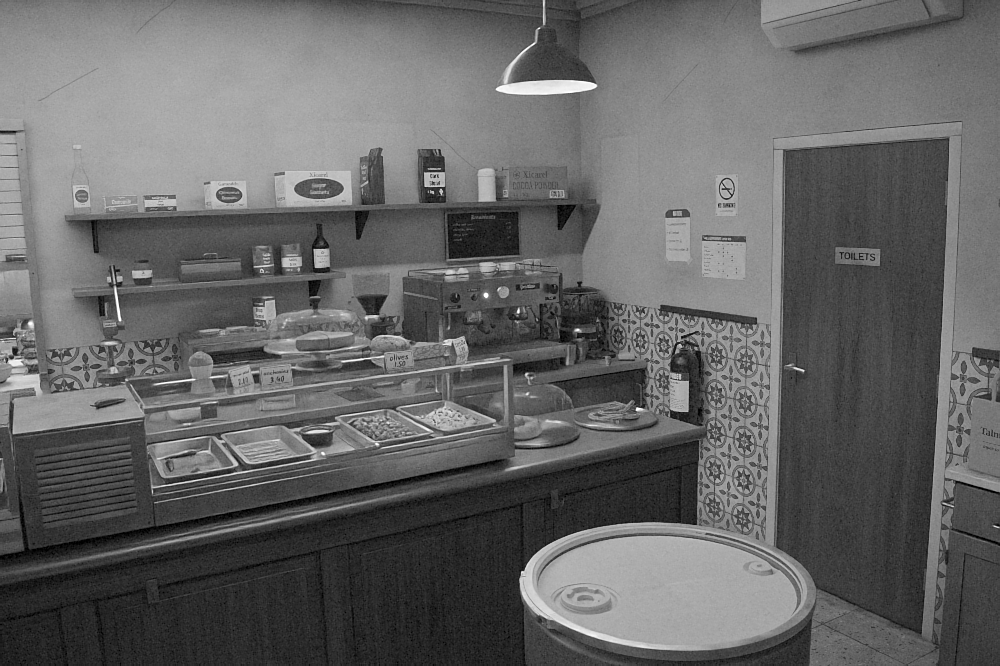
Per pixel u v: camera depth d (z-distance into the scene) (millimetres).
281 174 3981
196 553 1857
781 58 3646
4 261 3538
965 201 2984
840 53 3380
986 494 2548
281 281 3976
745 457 4078
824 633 3379
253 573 1945
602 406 2832
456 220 4634
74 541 1755
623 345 4839
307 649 2032
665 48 4284
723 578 1776
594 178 4923
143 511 1819
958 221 3017
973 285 2989
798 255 3699
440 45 4479
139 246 3834
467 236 4680
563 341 4851
